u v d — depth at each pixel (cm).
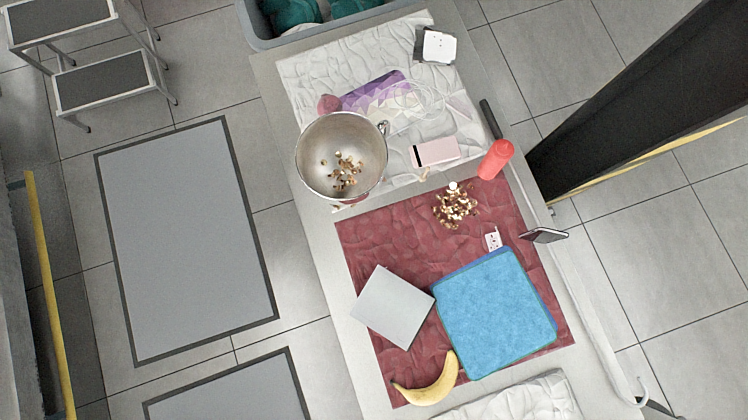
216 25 217.7
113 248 191.7
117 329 184.1
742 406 176.7
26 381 143.0
